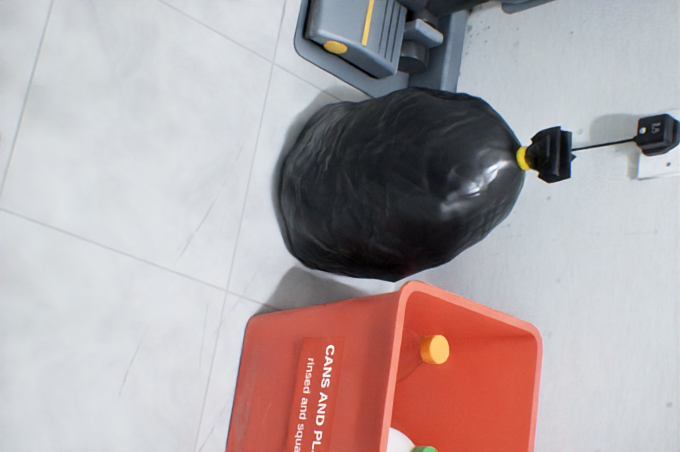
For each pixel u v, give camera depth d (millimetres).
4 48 1224
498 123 1302
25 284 1215
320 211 1386
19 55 1236
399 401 1491
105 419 1268
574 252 1399
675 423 1220
